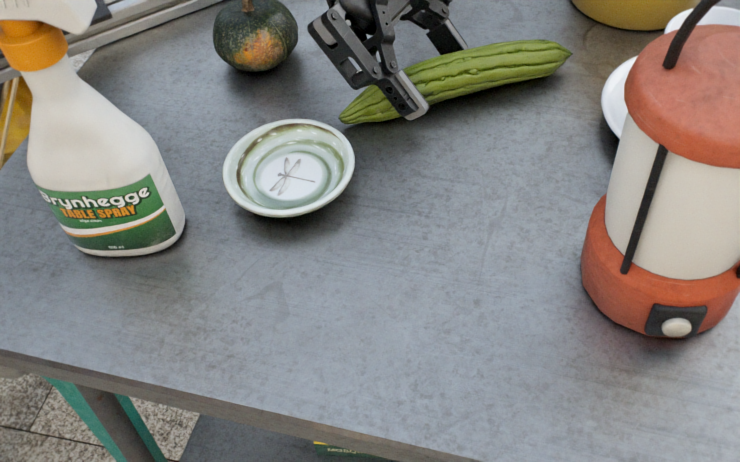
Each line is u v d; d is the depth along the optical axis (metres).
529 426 0.433
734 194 0.363
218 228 0.545
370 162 0.576
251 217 0.549
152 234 0.516
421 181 0.559
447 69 0.582
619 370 0.451
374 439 0.437
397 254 0.518
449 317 0.483
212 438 0.931
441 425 0.437
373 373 0.462
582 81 0.616
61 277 0.527
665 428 0.426
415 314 0.486
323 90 0.633
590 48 0.642
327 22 0.525
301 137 0.580
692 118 0.342
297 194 0.549
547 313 0.479
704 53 0.353
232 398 0.458
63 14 0.390
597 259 0.451
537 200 0.539
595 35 0.652
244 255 0.527
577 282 0.493
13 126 0.950
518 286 0.494
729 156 0.339
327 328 0.485
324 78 0.643
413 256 0.516
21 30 0.400
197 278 0.518
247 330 0.488
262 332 0.486
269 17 0.624
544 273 0.499
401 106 0.570
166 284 0.516
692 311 0.428
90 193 0.477
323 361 0.470
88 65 0.679
